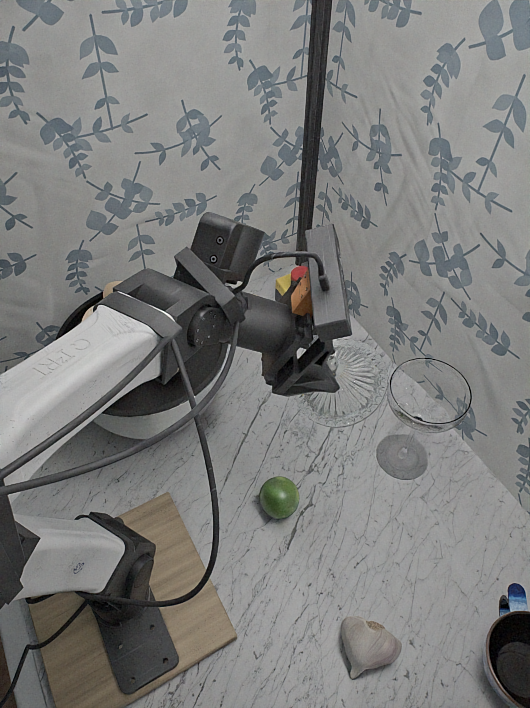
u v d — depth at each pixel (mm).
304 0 710
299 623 672
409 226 747
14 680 618
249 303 546
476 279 672
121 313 429
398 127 691
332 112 804
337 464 806
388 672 639
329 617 676
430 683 632
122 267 870
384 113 704
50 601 672
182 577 689
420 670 640
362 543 733
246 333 546
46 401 352
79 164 715
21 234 744
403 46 631
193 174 813
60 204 741
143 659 623
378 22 651
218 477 793
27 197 712
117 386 363
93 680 619
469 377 758
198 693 626
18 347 879
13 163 673
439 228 695
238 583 702
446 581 703
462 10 543
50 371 369
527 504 753
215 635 648
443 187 661
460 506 765
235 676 637
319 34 733
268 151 852
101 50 632
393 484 786
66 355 384
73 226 775
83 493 778
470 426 801
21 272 785
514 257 606
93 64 638
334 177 866
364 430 842
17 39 584
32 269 791
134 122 712
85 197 753
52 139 675
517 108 531
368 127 743
